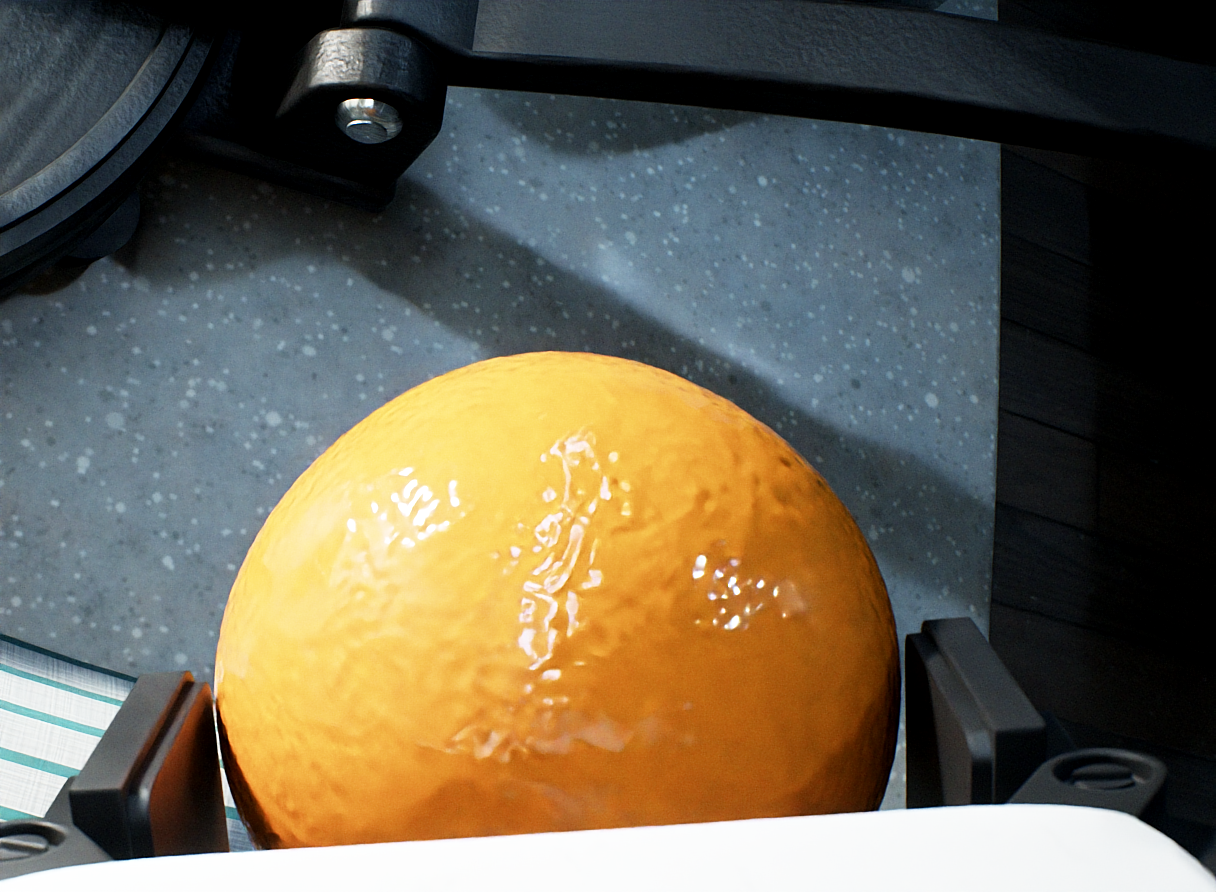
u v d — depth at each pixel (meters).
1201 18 1.843
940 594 0.463
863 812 0.205
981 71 0.377
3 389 0.405
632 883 0.137
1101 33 1.783
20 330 0.409
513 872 0.143
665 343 0.456
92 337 0.413
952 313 0.485
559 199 0.456
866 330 0.475
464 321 0.441
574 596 0.192
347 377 0.429
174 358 0.418
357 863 0.151
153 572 0.405
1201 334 1.727
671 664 0.191
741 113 0.479
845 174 0.485
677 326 0.458
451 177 0.449
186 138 0.407
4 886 0.156
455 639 0.193
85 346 0.412
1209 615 1.648
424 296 0.439
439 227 0.445
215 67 0.412
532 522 0.195
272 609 0.210
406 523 0.201
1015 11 1.750
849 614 0.201
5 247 0.372
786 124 0.483
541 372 0.212
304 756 0.203
